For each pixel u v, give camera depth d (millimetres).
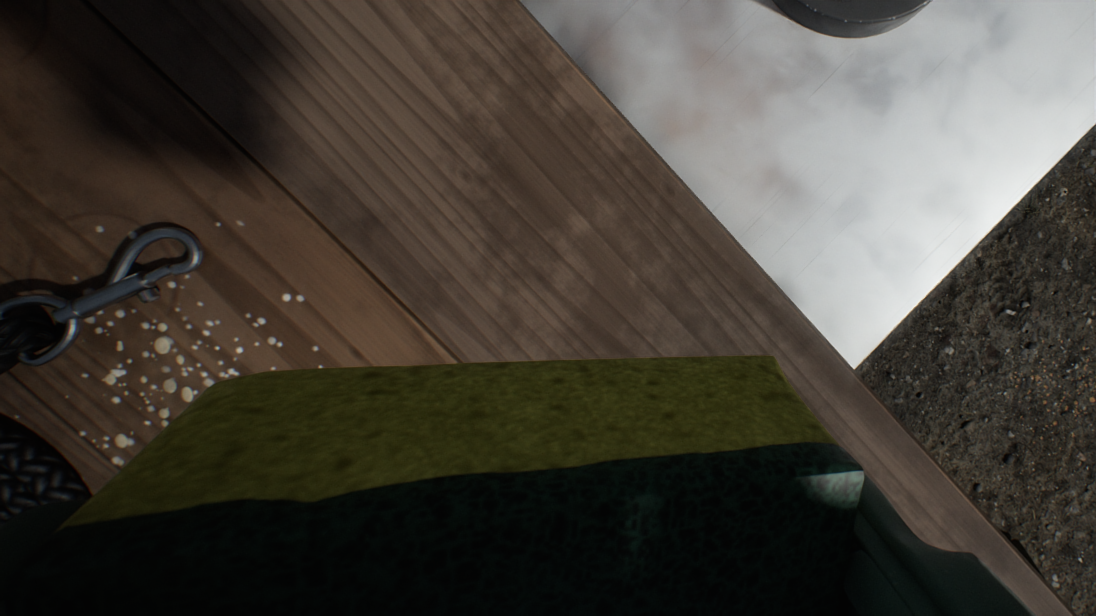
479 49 334
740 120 443
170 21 323
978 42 449
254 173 332
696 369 82
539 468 57
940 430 1175
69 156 325
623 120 343
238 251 335
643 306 352
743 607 63
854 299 460
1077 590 1224
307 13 327
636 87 436
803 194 451
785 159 448
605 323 352
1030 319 1167
